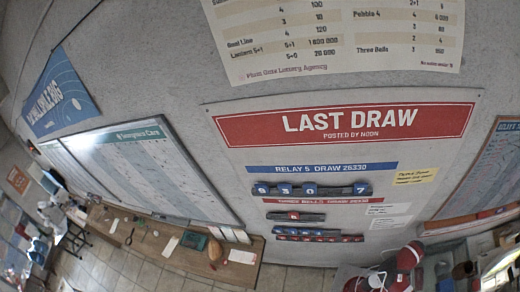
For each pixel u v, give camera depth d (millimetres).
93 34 411
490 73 255
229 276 1135
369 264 1531
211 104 524
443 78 326
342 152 553
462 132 390
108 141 788
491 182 480
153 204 1264
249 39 385
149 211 1506
